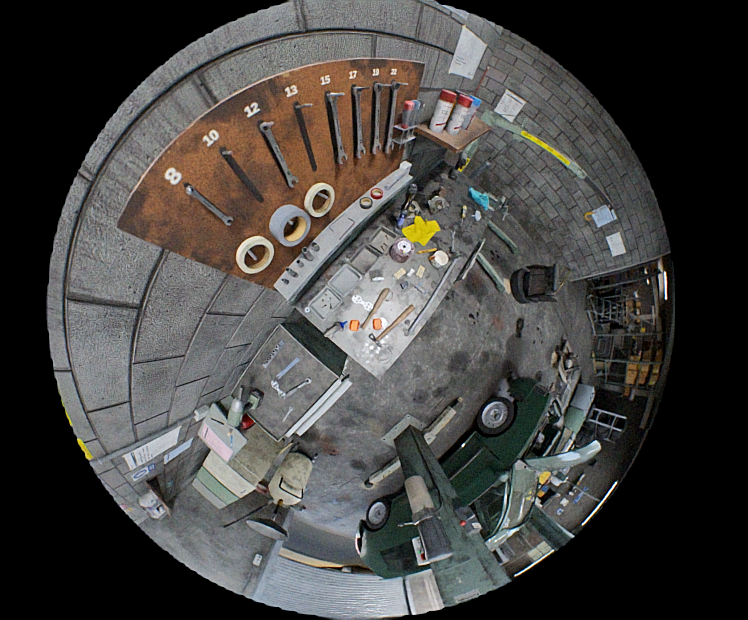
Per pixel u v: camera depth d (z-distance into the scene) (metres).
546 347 1.701
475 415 1.611
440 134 0.398
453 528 0.281
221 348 0.503
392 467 1.430
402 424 1.603
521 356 1.692
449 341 1.719
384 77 0.145
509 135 0.868
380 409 1.635
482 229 0.912
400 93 0.214
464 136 0.405
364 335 0.835
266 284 0.514
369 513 1.216
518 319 1.748
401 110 0.286
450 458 1.336
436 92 0.256
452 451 1.551
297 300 0.842
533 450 0.942
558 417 0.854
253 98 0.081
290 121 0.164
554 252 1.611
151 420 0.194
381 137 0.364
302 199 0.372
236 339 0.573
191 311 0.289
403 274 0.869
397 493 1.462
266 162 0.209
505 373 1.670
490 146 1.239
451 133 0.395
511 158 1.149
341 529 1.295
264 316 0.679
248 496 1.166
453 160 1.922
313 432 1.593
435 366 1.689
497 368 1.679
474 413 1.615
